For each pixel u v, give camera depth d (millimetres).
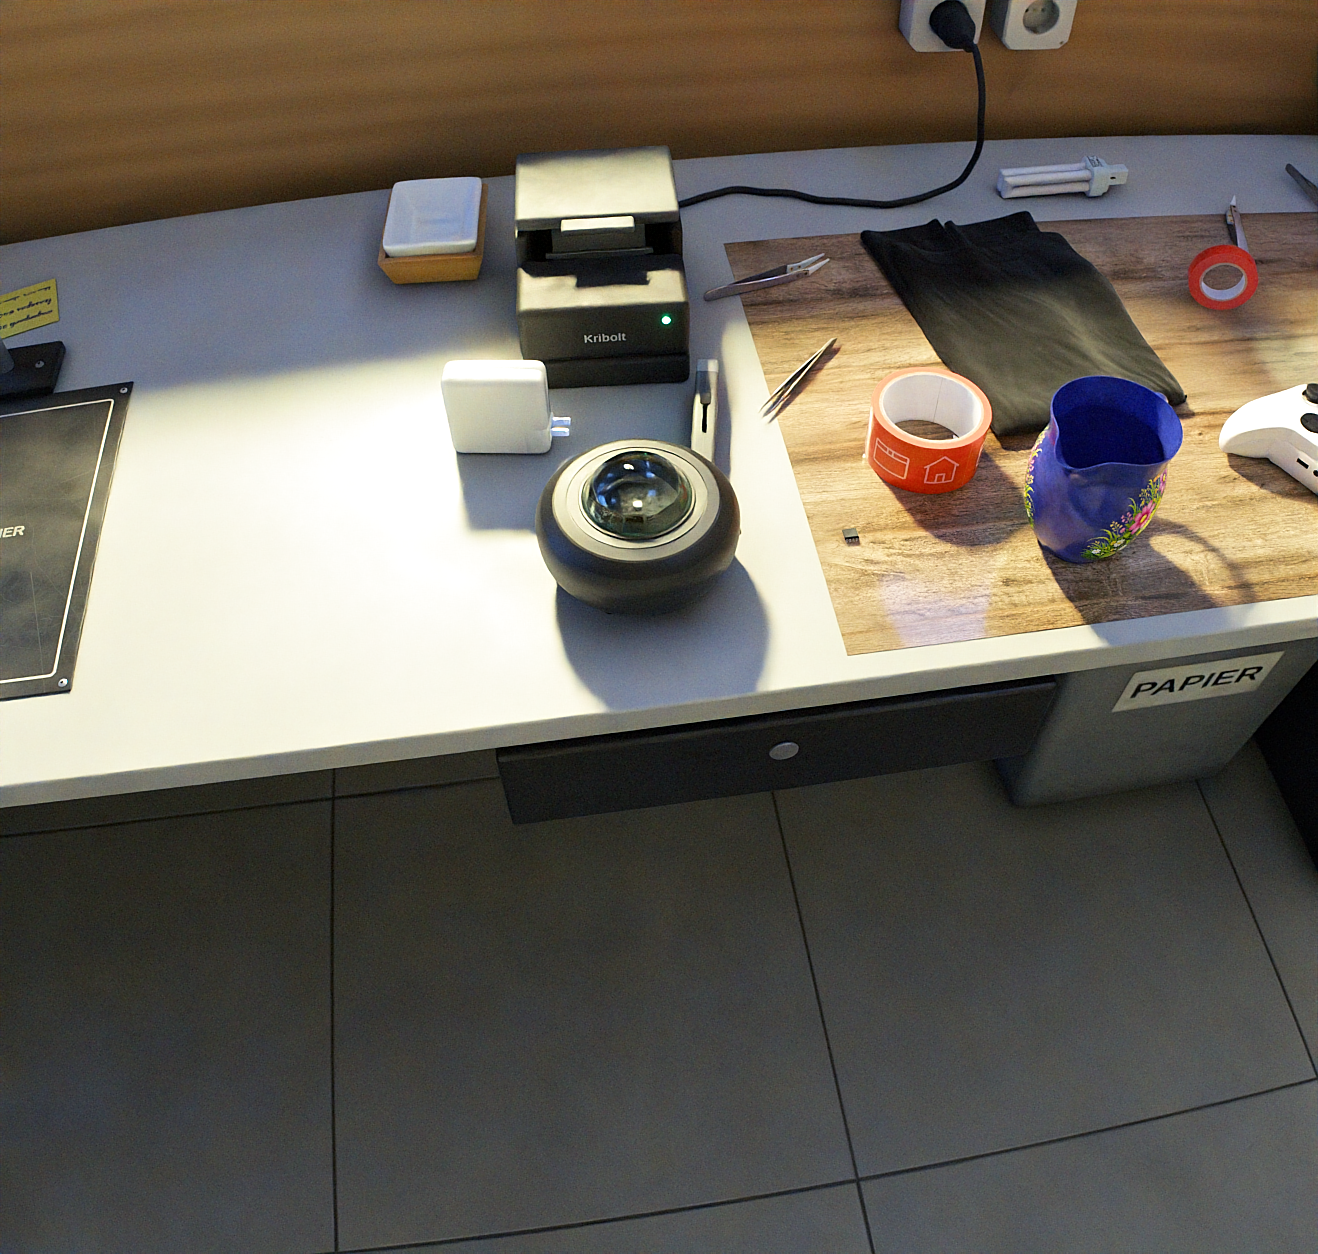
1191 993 1420
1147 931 1472
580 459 841
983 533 888
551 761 820
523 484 922
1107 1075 1362
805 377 993
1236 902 1493
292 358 1019
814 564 871
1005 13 1109
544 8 1081
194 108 1101
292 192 1198
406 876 1530
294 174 1182
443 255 1046
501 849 1554
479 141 1187
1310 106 1272
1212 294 1052
